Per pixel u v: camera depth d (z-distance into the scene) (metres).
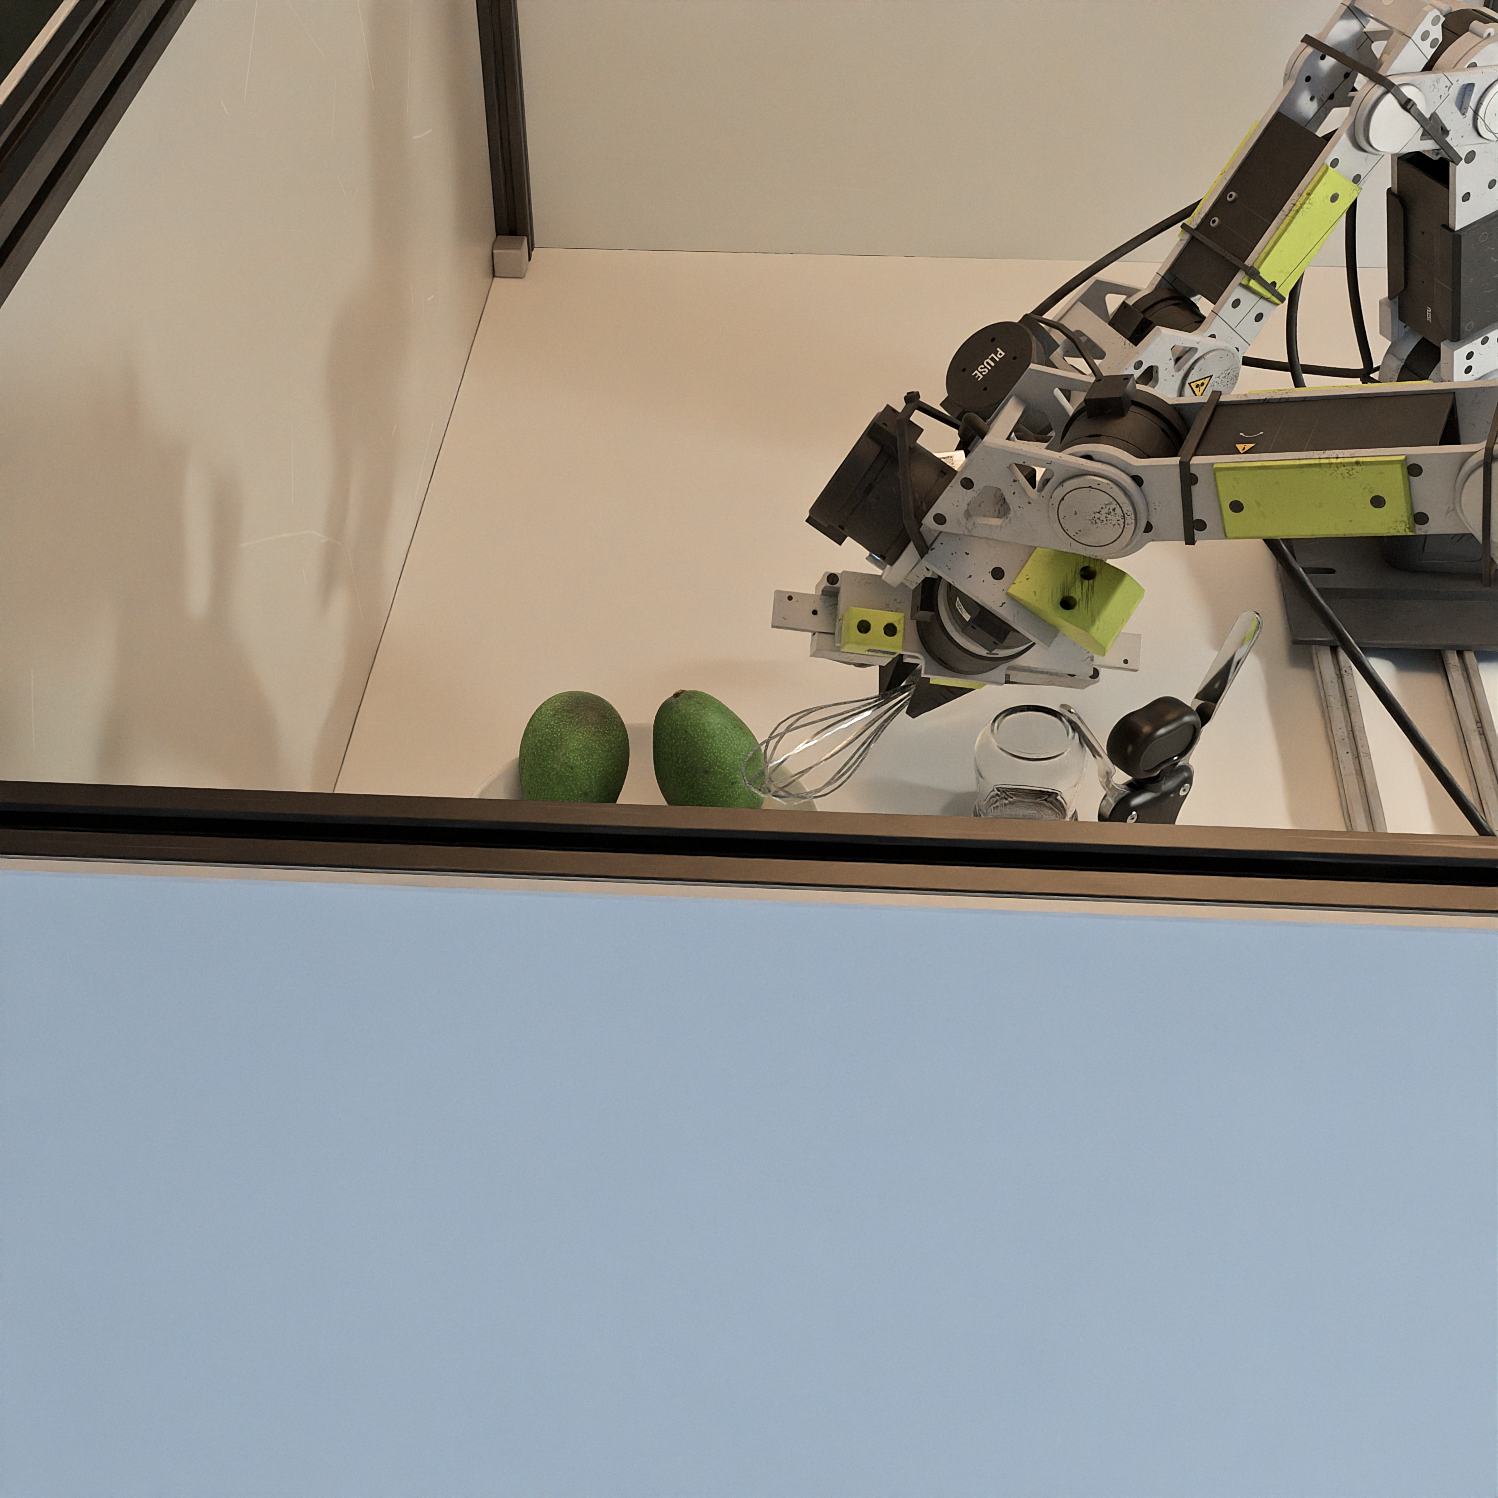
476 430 1.871
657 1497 0.730
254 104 1.283
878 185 2.050
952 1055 0.593
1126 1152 0.612
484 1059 0.605
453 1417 0.710
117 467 1.077
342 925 0.578
